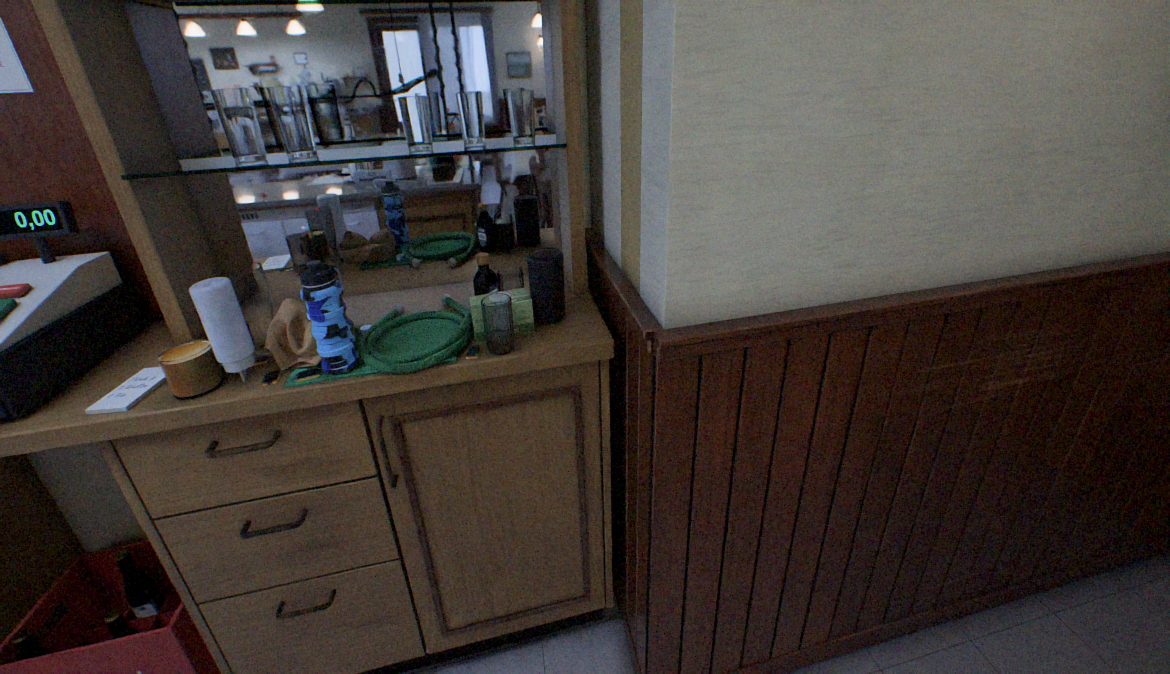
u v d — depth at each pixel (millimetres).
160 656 1141
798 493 1073
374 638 1234
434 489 1102
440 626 1264
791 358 918
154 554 1352
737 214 794
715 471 986
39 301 931
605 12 1008
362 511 1079
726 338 849
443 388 1010
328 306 895
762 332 862
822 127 770
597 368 1079
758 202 795
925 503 1199
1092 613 1463
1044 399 1151
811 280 880
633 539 1211
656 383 868
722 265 824
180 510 977
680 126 717
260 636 1147
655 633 1147
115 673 1129
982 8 756
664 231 788
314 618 1164
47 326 935
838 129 778
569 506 1217
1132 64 862
